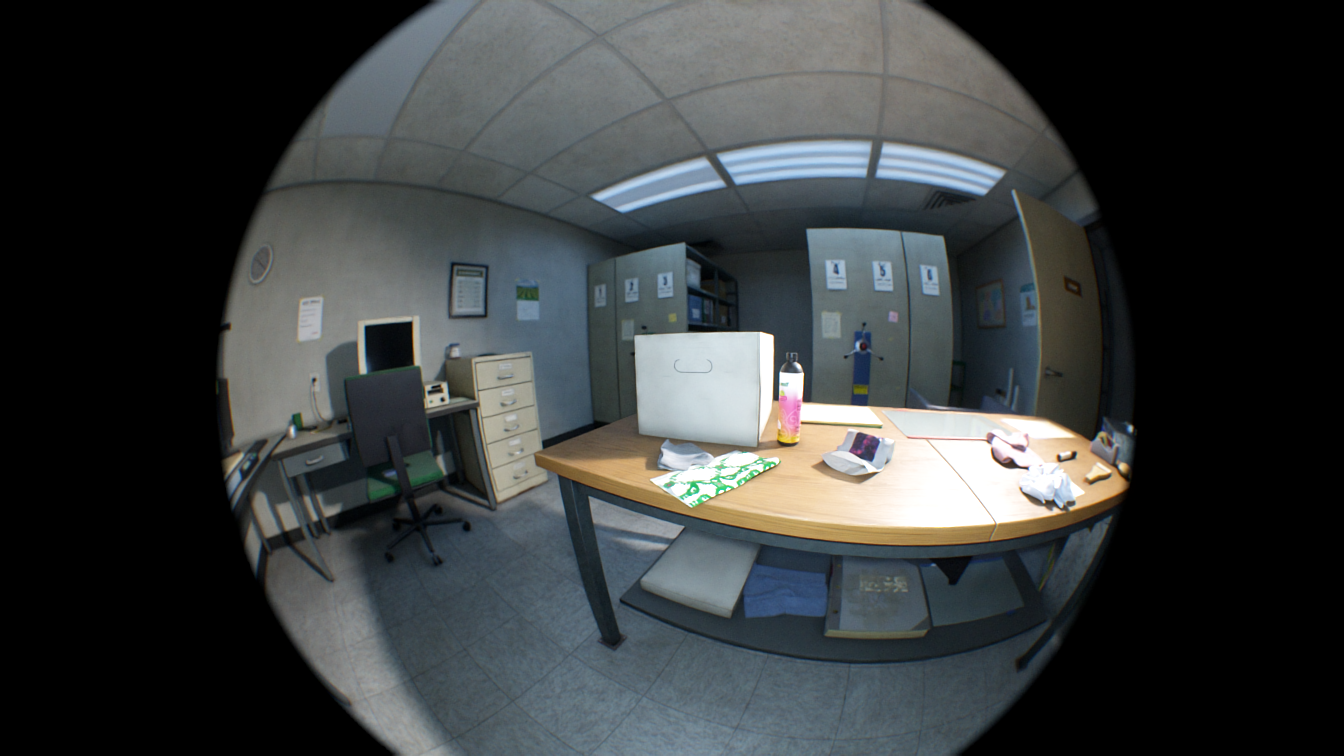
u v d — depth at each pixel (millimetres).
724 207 2534
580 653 673
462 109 672
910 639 401
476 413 1518
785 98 916
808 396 3967
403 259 1265
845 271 1893
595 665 631
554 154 1422
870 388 1958
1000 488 260
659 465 531
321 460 537
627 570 1154
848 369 2024
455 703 280
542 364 2643
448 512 1407
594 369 3221
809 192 2018
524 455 1831
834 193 1939
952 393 2869
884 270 1735
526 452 1847
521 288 2318
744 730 373
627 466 544
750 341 595
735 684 558
